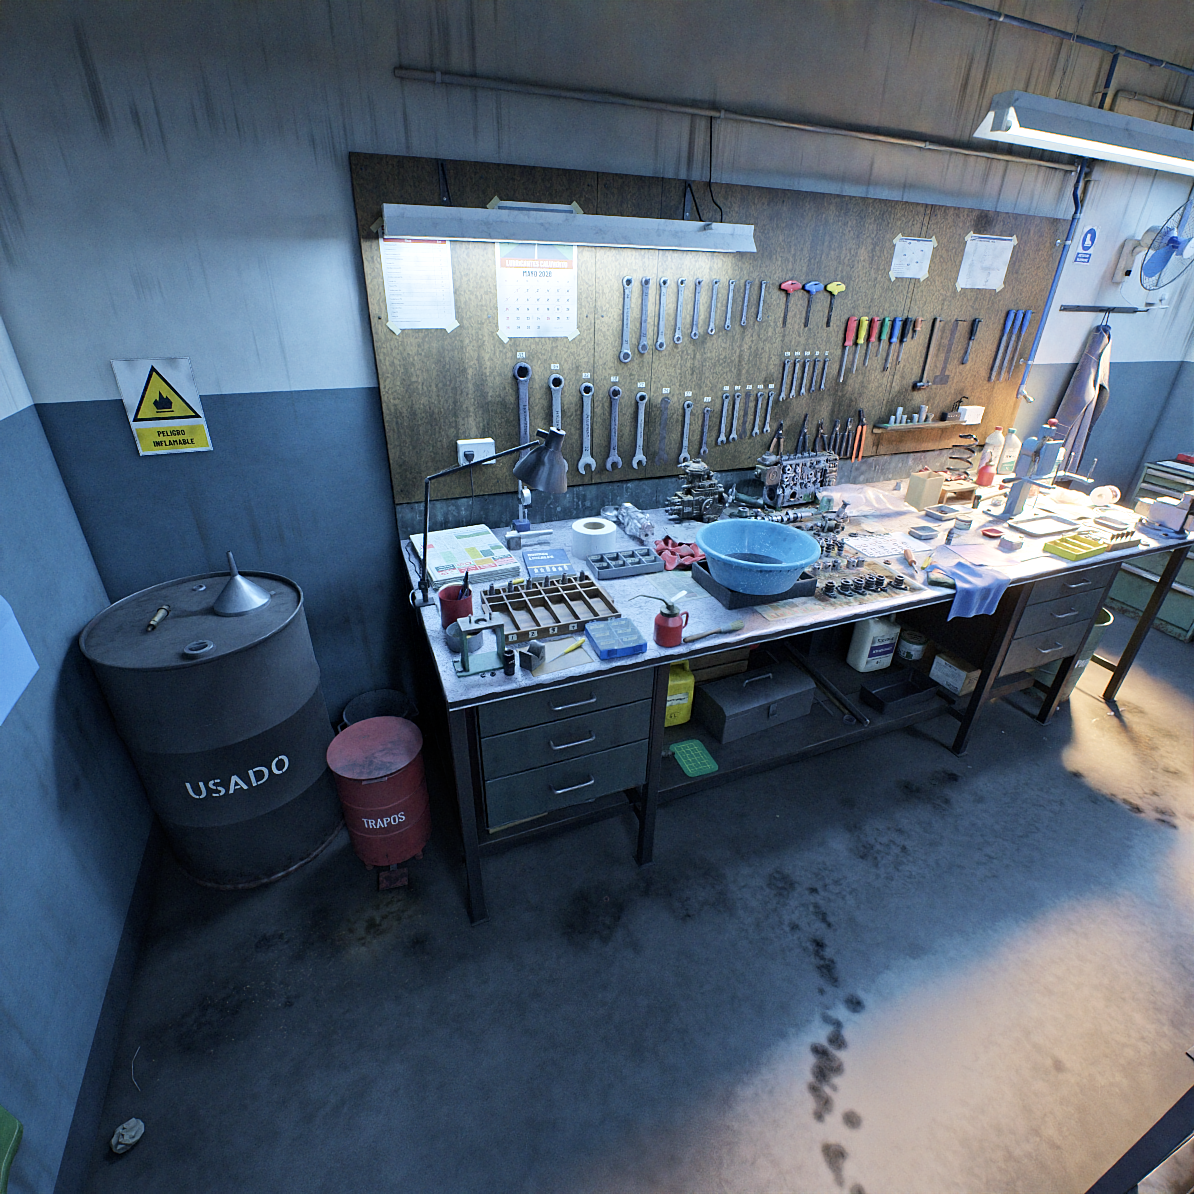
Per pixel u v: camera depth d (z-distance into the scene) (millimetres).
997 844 2215
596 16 1811
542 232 1852
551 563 2095
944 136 2409
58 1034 1331
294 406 1972
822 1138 1436
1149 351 3485
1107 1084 1538
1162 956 1843
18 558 1514
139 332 1736
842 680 2763
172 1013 1641
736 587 1836
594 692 1662
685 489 2464
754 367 2510
